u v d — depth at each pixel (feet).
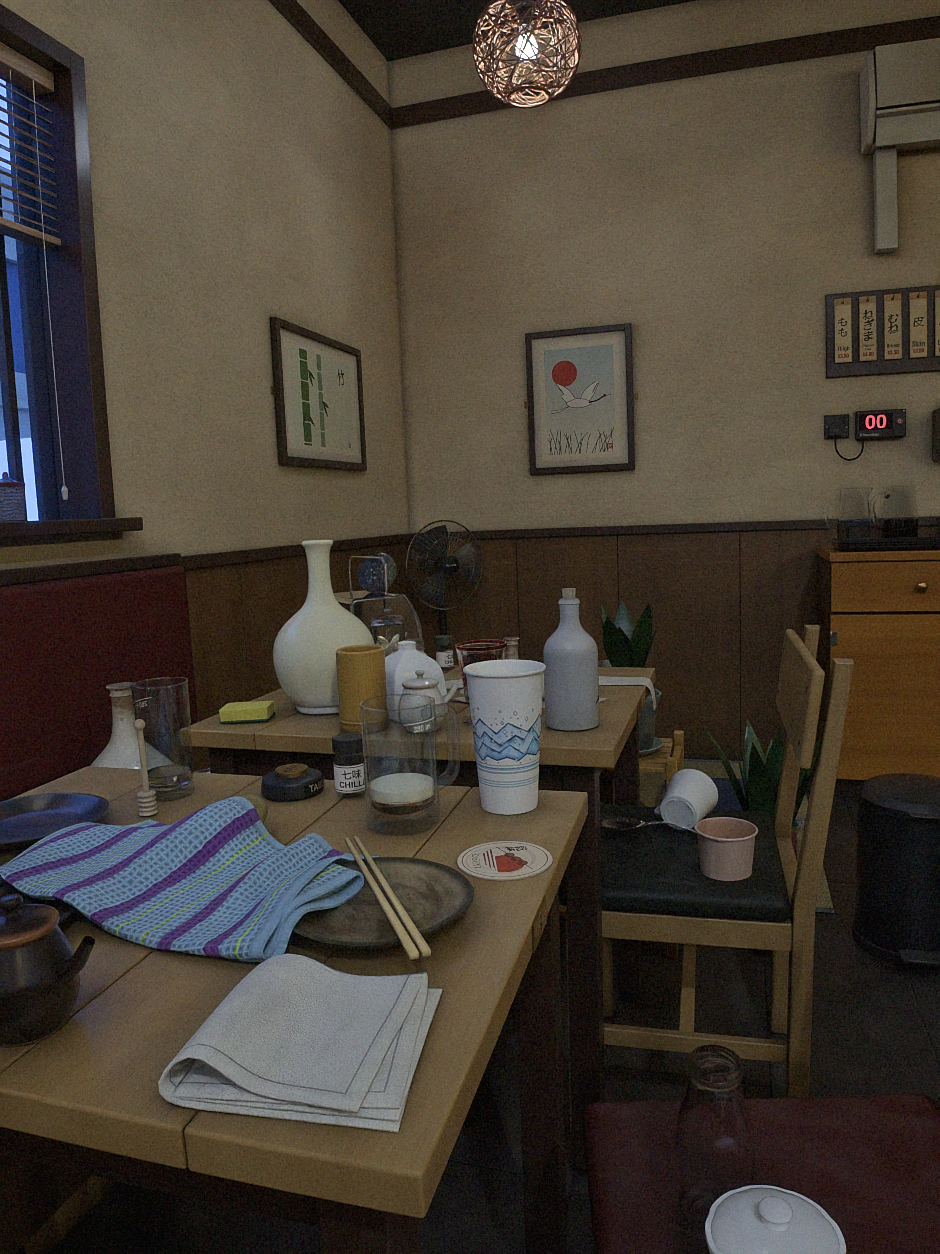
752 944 4.133
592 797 3.948
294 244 8.828
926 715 8.984
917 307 9.713
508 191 10.995
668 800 4.975
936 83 8.836
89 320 5.930
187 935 2.151
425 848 2.751
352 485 10.201
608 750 3.804
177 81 6.891
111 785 3.548
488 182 11.055
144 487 6.570
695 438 10.722
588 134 10.608
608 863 4.581
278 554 8.458
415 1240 1.637
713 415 10.622
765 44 9.812
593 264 10.806
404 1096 1.531
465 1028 1.766
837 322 9.986
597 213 10.707
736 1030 5.381
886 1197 2.240
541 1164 3.239
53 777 5.439
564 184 10.777
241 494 7.889
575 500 11.272
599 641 11.423
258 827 2.762
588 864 3.997
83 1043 1.747
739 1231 1.841
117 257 6.245
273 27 8.360
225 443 7.635
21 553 5.403
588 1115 2.664
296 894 2.196
